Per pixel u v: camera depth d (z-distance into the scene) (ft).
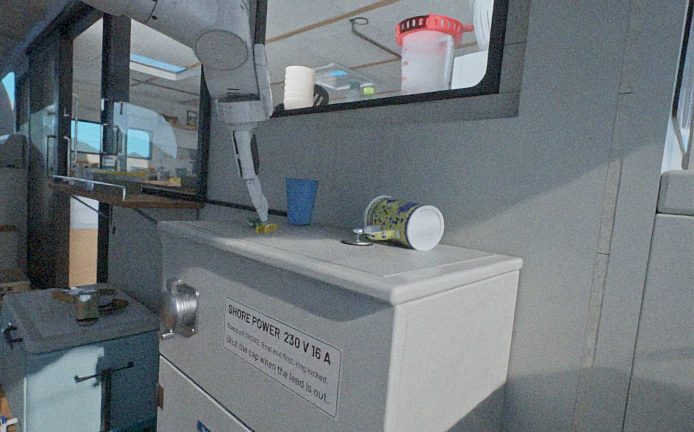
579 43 1.886
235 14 1.747
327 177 3.072
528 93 2.047
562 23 1.935
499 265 1.811
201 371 2.113
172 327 2.082
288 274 1.598
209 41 1.721
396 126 2.619
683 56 1.694
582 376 1.893
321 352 1.468
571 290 1.920
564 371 1.945
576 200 1.901
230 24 1.703
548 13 1.978
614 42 1.791
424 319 1.367
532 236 2.041
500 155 2.149
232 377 1.899
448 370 1.560
